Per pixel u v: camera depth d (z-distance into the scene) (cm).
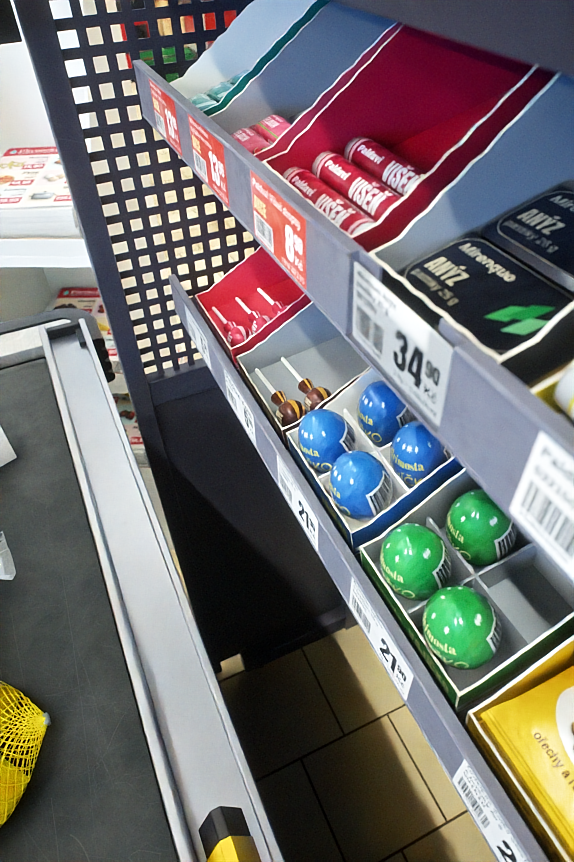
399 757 119.8
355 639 138.0
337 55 41.8
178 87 47.9
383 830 111.0
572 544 17.5
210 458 87.2
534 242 25.0
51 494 65.9
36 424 74.2
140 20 49.3
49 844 42.4
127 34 49.5
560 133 25.8
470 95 36.6
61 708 49.2
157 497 141.6
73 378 80.9
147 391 73.3
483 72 35.9
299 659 135.0
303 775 118.0
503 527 35.2
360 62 34.5
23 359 86.1
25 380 80.6
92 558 59.7
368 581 36.1
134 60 49.2
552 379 19.2
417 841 109.6
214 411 81.3
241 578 112.7
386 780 116.9
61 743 47.2
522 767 28.5
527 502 18.8
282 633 132.2
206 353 57.5
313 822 112.3
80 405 76.8
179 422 79.9
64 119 50.6
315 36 40.4
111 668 51.5
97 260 59.8
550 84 24.0
